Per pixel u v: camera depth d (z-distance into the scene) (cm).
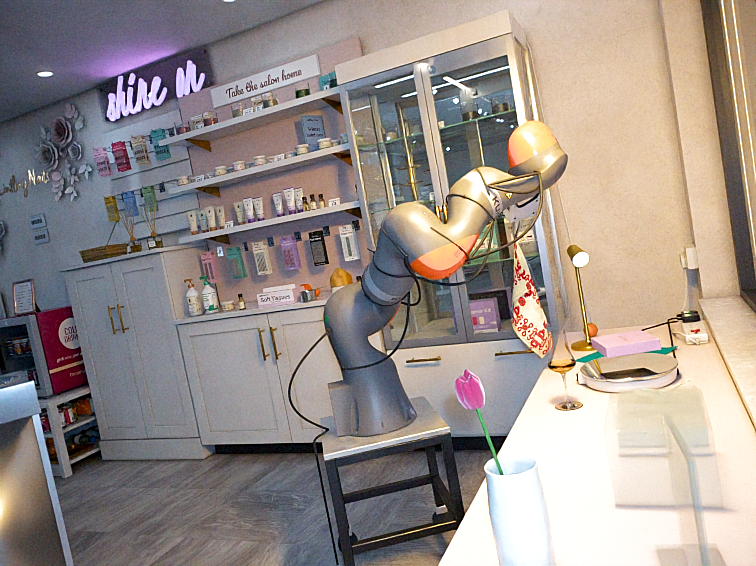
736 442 114.8
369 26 302.9
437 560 192.0
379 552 203.2
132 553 235.6
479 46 244.1
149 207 333.4
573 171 273.9
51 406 342.7
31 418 171.7
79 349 375.7
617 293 273.9
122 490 307.8
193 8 290.5
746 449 111.2
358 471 276.4
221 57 340.6
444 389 271.9
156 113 364.8
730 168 226.0
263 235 341.7
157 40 322.3
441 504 208.7
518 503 81.6
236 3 293.7
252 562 211.9
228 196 347.5
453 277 262.6
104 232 396.2
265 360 301.5
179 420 338.9
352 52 304.3
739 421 124.0
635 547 87.3
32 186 417.2
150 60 350.6
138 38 314.9
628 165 264.4
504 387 260.5
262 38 328.3
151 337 338.4
